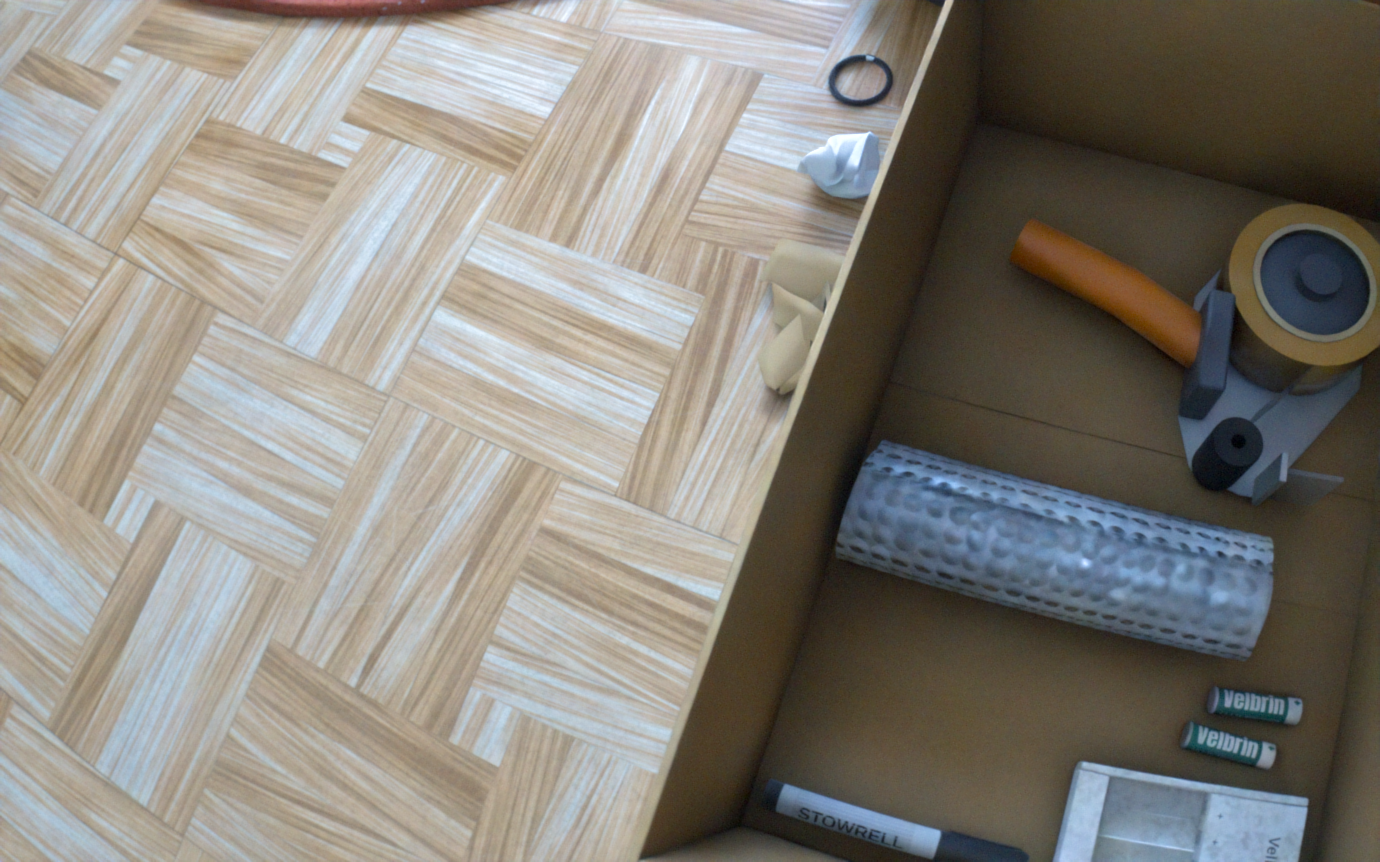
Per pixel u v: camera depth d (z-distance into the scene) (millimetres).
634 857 283
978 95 643
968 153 653
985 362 579
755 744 435
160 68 694
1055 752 466
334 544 508
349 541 510
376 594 496
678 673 486
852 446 505
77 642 459
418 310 590
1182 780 438
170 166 643
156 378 554
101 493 510
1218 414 562
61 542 490
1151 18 538
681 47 701
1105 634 499
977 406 566
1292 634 497
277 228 617
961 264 611
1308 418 560
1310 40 515
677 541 523
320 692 463
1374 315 540
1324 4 490
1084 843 422
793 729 470
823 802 440
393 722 459
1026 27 574
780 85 684
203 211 623
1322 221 571
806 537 442
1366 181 600
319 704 459
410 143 656
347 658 475
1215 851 419
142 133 659
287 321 581
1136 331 566
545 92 679
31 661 448
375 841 424
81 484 511
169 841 407
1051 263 570
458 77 686
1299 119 571
